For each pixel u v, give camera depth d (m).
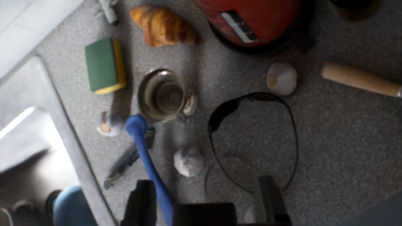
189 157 0.639
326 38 0.606
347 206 0.572
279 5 0.535
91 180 0.760
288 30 0.590
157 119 0.637
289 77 0.584
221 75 0.672
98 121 0.715
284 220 0.222
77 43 0.810
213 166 0.663
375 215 0.696
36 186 1.049
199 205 0.195
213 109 0.673
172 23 0.670
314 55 0.611
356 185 0.570
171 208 0.669
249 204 0.632
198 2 0.499
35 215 1.018
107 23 0.783
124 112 0.747
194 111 0.684
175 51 0.713
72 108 0.801
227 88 0.665
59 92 0.819
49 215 1.020
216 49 0.680
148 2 0.747
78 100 0.796
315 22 0.615
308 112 0.607
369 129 0.569
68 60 0.816
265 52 0.620
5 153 0.950
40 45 0.853
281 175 0.615
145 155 0.676
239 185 0.624
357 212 0.566
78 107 0.794
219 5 0.487
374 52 0.576
